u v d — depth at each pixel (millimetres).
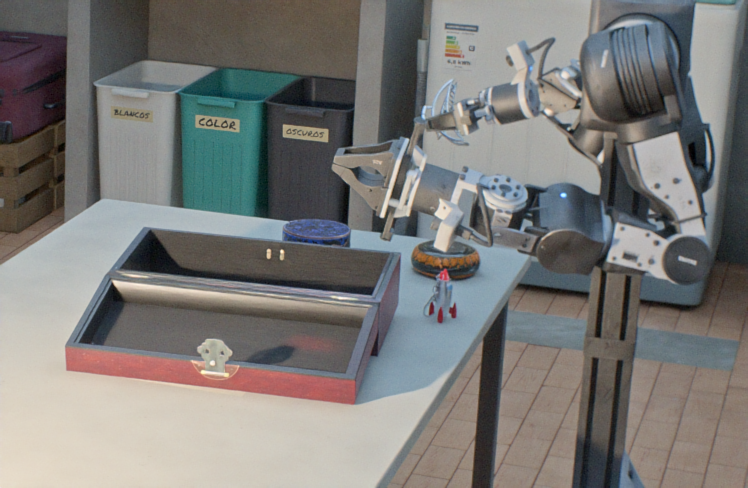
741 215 5639
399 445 2258
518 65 2745
